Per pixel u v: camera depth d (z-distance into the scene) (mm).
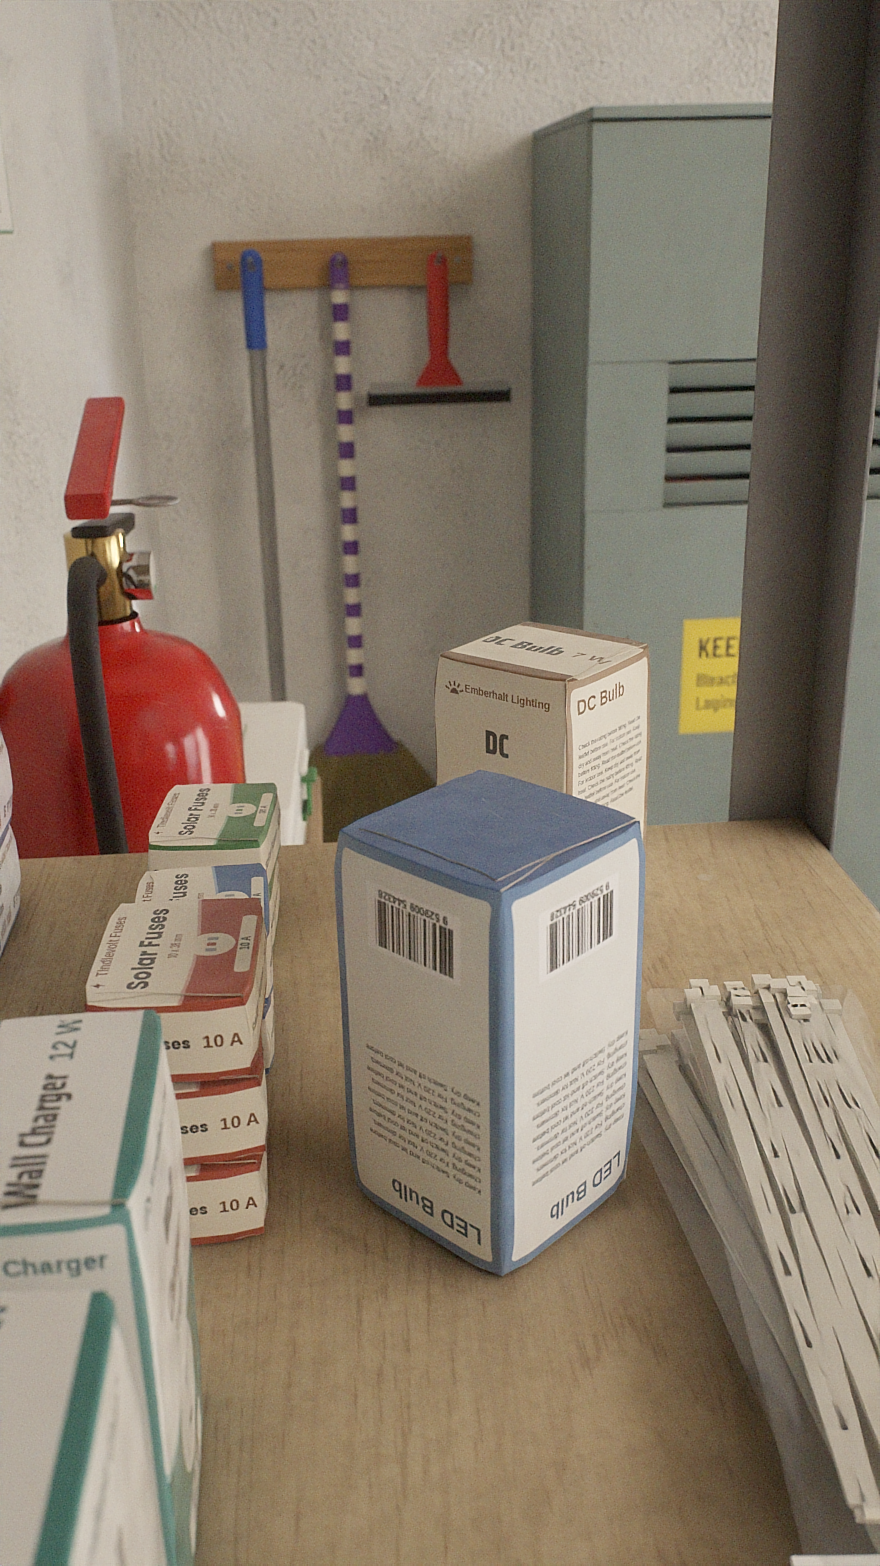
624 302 1488
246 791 564
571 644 523
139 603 1684
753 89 1791
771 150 552
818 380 586
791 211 560
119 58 1722
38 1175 248
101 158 1553
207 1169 381
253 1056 376
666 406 1531
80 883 607
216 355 1857
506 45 1750
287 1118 444
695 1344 351
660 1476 314
